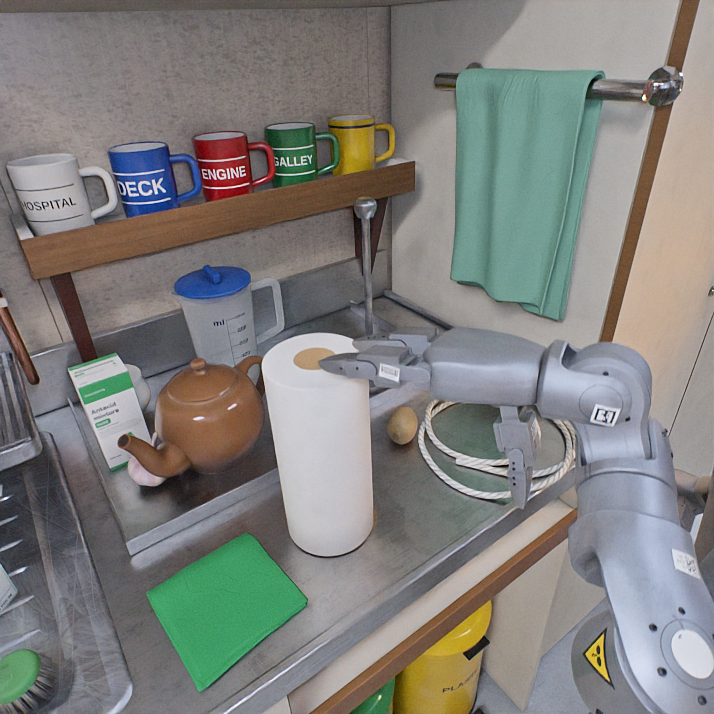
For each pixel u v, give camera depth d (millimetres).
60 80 669
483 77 687
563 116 616
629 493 314
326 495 516
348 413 475
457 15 778
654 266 732
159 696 453
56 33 647
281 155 798
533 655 1116
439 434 733
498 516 591
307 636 494
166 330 871
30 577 565
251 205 748
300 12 807
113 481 679
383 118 973
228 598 524
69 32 654
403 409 708
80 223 665
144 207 703
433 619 688
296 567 558
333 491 515
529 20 690
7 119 654
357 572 550
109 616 516
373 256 1041
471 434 731
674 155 637
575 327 795
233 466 680
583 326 782
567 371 345
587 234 726
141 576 556
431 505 624
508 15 712
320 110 893
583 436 355
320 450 485
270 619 504
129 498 652
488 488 644
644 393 329
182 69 745
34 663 448
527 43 703
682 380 1012
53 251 626
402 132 961
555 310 759
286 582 538
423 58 860
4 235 703
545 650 1254
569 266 717
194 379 640
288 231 955
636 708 253
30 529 621
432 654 1011
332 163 842
